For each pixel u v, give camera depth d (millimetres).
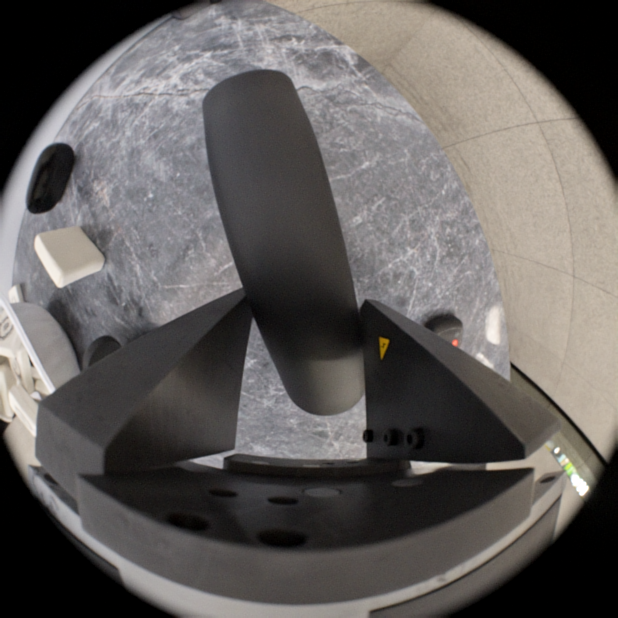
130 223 105
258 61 71
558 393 703
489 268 142
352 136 101
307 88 85
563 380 636
